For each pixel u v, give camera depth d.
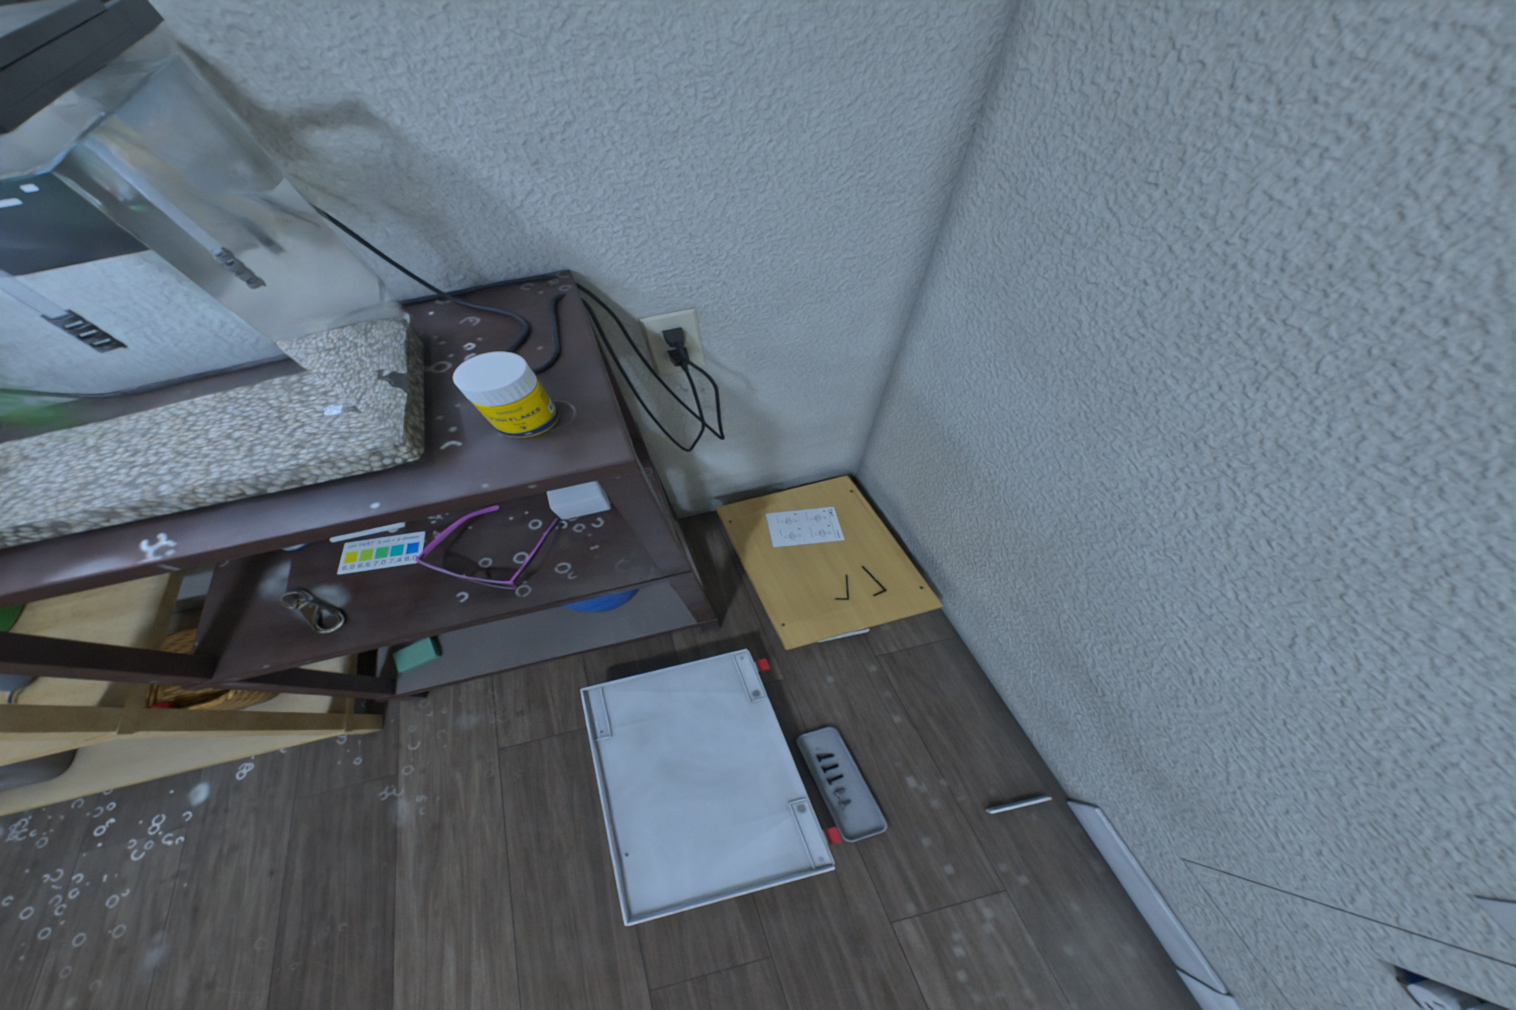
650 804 0.791
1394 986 0.426
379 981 0.752
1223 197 0.336
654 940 0.756
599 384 0.427
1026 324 0.536
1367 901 0.421
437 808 0.880
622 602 0.954
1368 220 0.279
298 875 0.838
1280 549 0.383
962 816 0.817
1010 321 0.556
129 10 0.247
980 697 0.919
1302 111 0.287
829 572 0.979
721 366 0.744
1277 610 0.402
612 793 0.803
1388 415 0.300
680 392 0.776
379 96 0.380
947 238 0.601
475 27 0.358
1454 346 0.267
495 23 0.358
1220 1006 0.635
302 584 0.679
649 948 0.751
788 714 0.927
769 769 0.807
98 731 0.557
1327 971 0.483
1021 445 0.614
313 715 0.829
